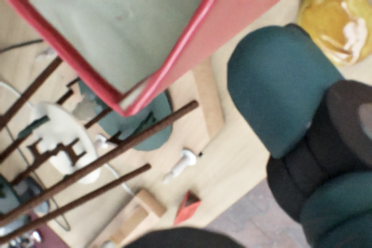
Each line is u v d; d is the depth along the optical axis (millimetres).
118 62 262
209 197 712
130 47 271
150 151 663
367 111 74
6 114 476
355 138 69
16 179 495
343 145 68
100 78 253
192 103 552
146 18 291
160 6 300
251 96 81
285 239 1994
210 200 715
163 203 795
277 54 78
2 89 917
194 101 554
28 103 875
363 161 67
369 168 67
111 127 667
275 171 82
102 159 488
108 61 260
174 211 789
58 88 792
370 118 73
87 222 1014
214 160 660
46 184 1033
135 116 622
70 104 796
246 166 629
